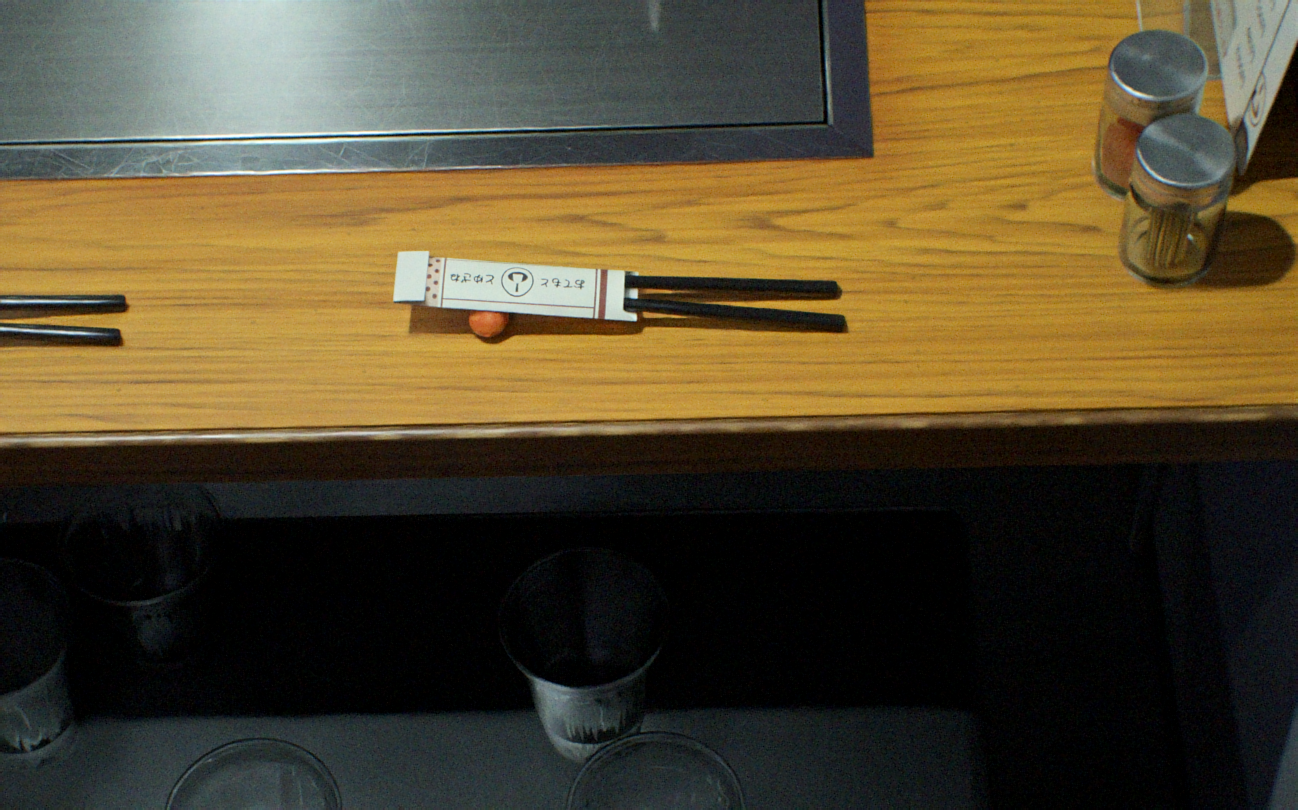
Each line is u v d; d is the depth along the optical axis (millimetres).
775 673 1681
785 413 1458
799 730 1658
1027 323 1482
